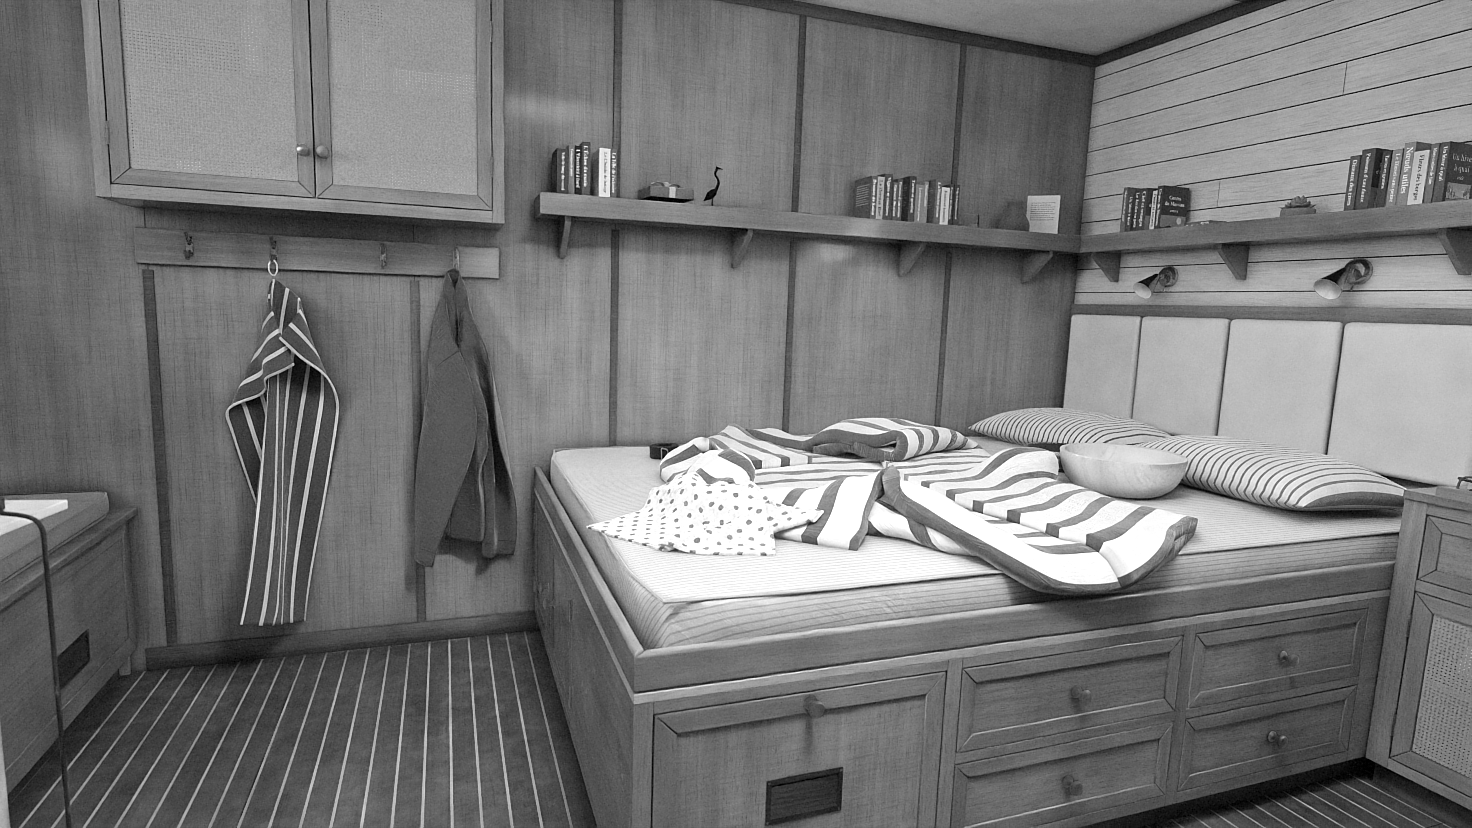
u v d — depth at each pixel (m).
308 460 2.238
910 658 1.338
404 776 1.738
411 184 2.024
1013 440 2.740
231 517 2.194
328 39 1.917
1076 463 1.999
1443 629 1.681
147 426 2.096
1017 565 1.405
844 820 1.342
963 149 2.834
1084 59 2.952
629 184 2.444
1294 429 2.254
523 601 2.510
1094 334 2.942
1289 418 2.267
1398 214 1.908
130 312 2.049
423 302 2.288
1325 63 2.206
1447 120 1.940
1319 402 2.188
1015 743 1.447
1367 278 2.105
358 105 1.958
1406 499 1.735
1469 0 1.895
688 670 1.198
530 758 1.823
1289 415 2.266
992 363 3.006
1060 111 2.955
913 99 2.738
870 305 2.791
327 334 2.213
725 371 2.638
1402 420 1.999
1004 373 3.032
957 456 2.183
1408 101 2.018
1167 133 2.689
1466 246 1.876
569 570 1.776
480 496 2.308
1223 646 1.611
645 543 1.490
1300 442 2.238
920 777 1.384
